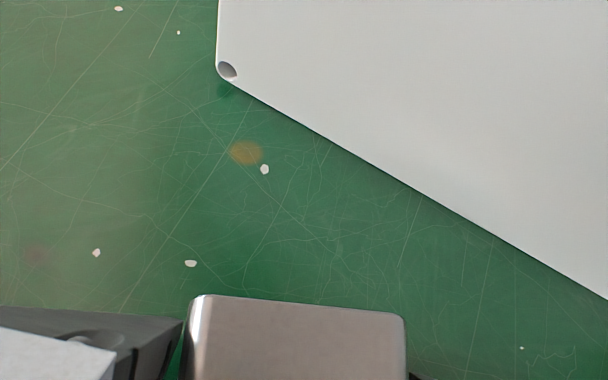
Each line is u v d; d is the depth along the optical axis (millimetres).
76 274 147
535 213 161
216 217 163
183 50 195
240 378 119
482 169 159
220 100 186
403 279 163
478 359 154
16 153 162
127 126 174
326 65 162
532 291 168
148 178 166
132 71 186
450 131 155
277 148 180
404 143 168
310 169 178
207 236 159
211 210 164
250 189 170
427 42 139
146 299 146
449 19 131
